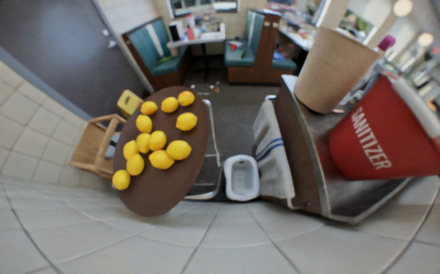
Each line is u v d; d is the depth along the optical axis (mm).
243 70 1371
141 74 1149
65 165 327
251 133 1261
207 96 1537
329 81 190
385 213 93
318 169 210
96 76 550
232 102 1480
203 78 1755
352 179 176
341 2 838
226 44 1524
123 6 548
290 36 1196
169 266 88
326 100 228
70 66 317
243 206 582
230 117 1362
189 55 1816
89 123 467
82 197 251
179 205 592
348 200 162
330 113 279
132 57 926
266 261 104
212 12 1237
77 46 319
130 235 139
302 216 258
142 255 95
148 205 256
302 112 275
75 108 407
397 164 74
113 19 515
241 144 1197
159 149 326
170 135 373
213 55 2066
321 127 253
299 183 297
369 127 115
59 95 283
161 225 235
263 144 449
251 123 1324
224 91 1586
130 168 261
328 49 151
